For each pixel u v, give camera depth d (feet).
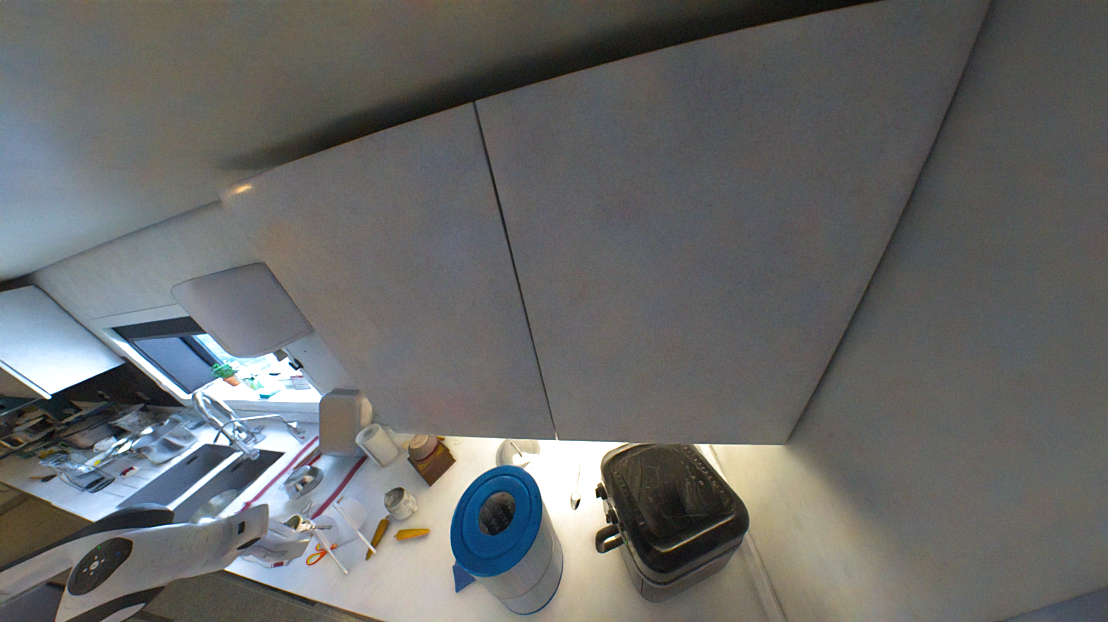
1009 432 0.647
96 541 1.151
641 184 0.969
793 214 0.937
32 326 4.003
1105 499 0.485
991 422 0.685
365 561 2.622
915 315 0.876
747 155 0.867
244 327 2.726
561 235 1.121
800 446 1.502
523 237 1.152
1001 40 0.588
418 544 2.699
